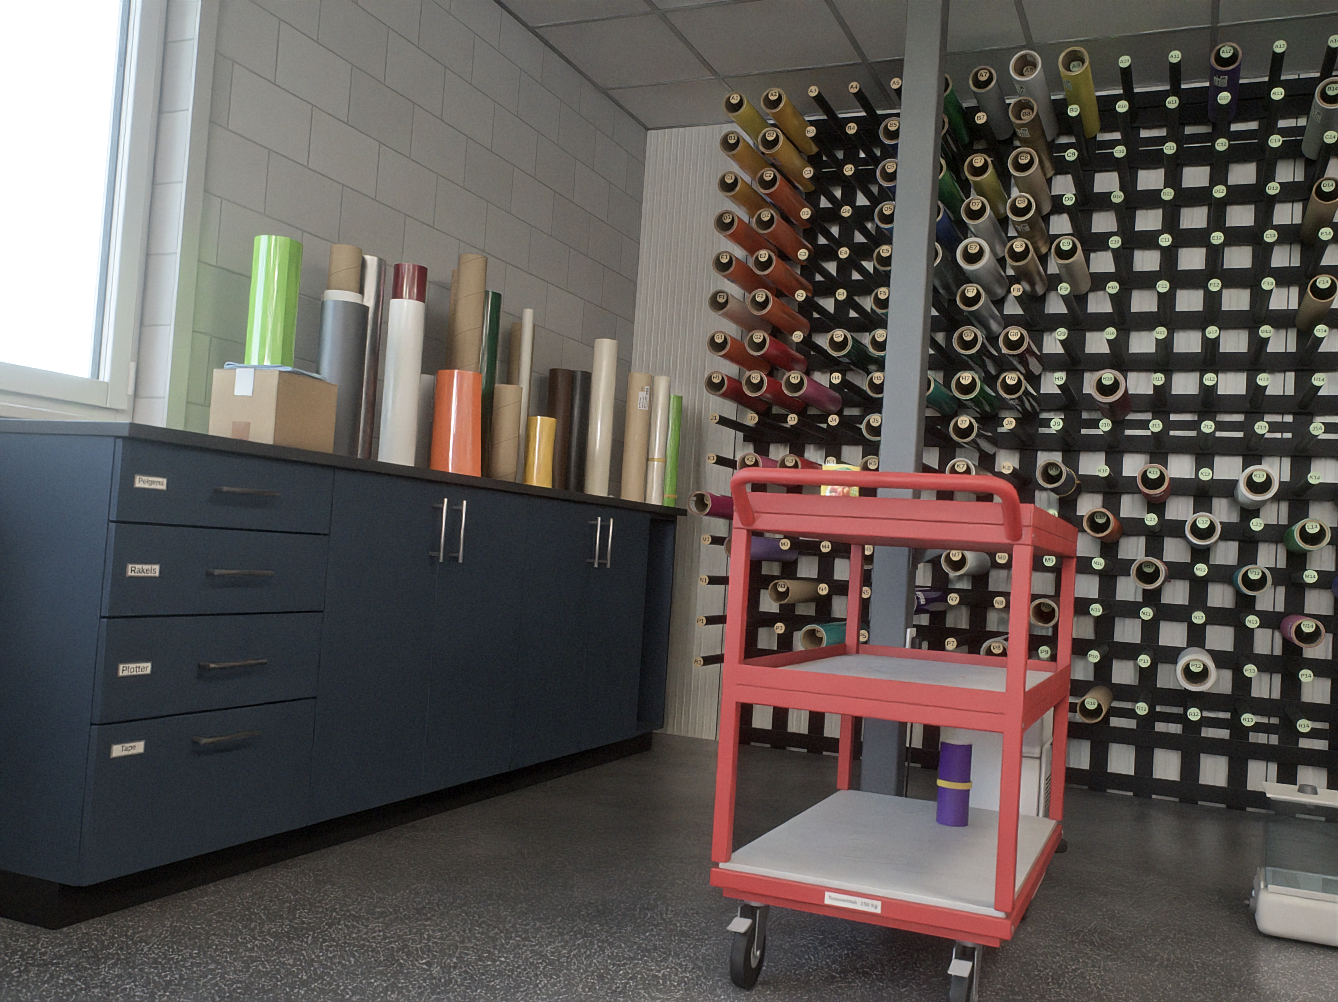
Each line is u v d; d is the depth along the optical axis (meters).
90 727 2.268
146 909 2.427
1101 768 4.506
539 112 4.585
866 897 2.114
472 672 3.440
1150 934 2.718
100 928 2.298
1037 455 4.702
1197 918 2.876
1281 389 4.382
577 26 4.432
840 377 4.417
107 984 2.027
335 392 2.868
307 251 3.433
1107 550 4.547
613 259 5.215
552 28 4.463
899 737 3.218
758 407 4.975
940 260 4.295
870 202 4.779
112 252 2.941
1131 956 2.548
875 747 3.237
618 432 5.336
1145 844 3.655
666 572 4.794
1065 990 2.310
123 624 2.304
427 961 2.234
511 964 2.247
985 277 4.376
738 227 4.624
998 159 4.642
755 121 4.760
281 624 2.705
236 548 2.567
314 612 2.823
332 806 2.897
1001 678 2.602
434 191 3.984
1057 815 2.819
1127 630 4.533
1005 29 4.226
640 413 4.594
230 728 2.575
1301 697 4.294
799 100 4.999
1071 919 2.794
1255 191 4.408
